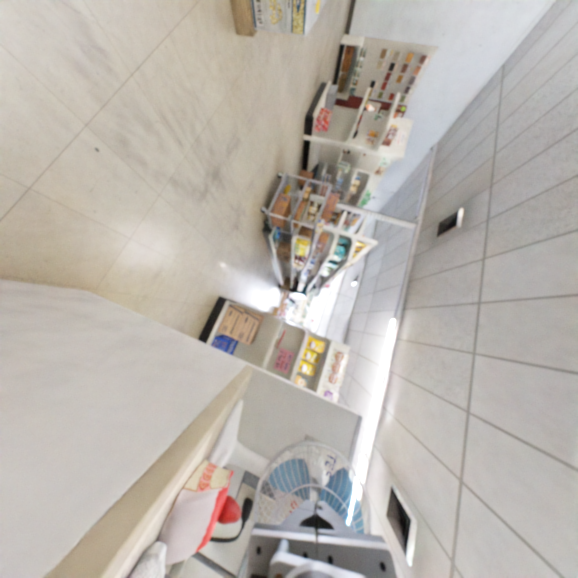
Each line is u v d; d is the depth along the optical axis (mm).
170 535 188
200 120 898
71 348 308
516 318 1377
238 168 1365
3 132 411
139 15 557
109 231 686
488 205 1988
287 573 74
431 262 2582
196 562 447
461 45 2594
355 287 5791
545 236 1385
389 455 2081
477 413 1403
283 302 9187
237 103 1107
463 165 2664
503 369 1343
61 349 295
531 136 1788
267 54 1217
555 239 1320
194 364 427
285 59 1458
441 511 1402
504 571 1013
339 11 2287
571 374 1032
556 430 1013
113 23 512
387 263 4045
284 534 91
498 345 1428
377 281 4234
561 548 875
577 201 1274
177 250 1060
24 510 120
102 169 602
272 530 94
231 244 1698
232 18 868
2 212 447
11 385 202
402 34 2690
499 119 2293
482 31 2435
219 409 300
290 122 2029
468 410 1467
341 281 8079
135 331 484
